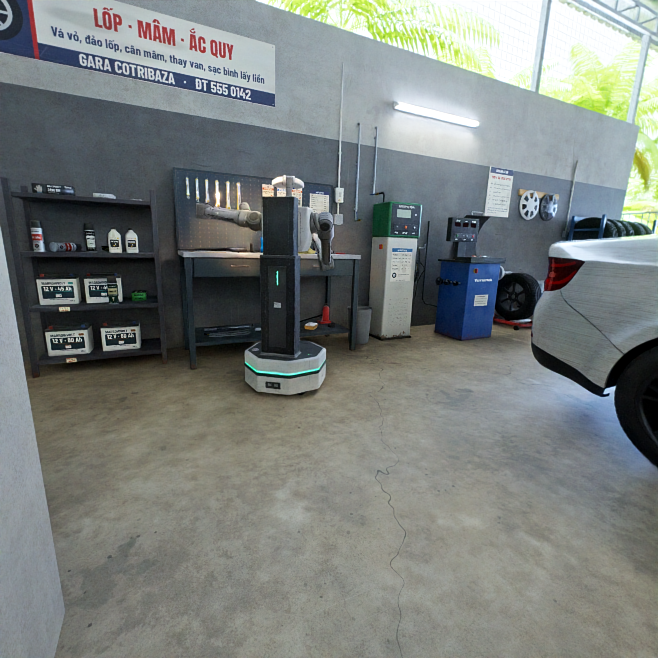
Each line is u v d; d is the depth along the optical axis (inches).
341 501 54.46
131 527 48.40
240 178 125.63
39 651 29.53
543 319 84.35
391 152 152.11
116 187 112.46
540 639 35.88
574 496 57.05
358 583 41.28
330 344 140.79
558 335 80.58
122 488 55.93
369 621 37.13
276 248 85.89
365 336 142.93
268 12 120.72
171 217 120.94
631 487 59.65
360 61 138.01
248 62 120.93
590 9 207.91
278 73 126.10
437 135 160.39
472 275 146.43
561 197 206.04
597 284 72.29
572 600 39.99
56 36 98.91
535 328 87.63
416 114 153.25
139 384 96.44
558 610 38.83
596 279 72.44
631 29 227.00
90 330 108.80
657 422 66.54
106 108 107.26
